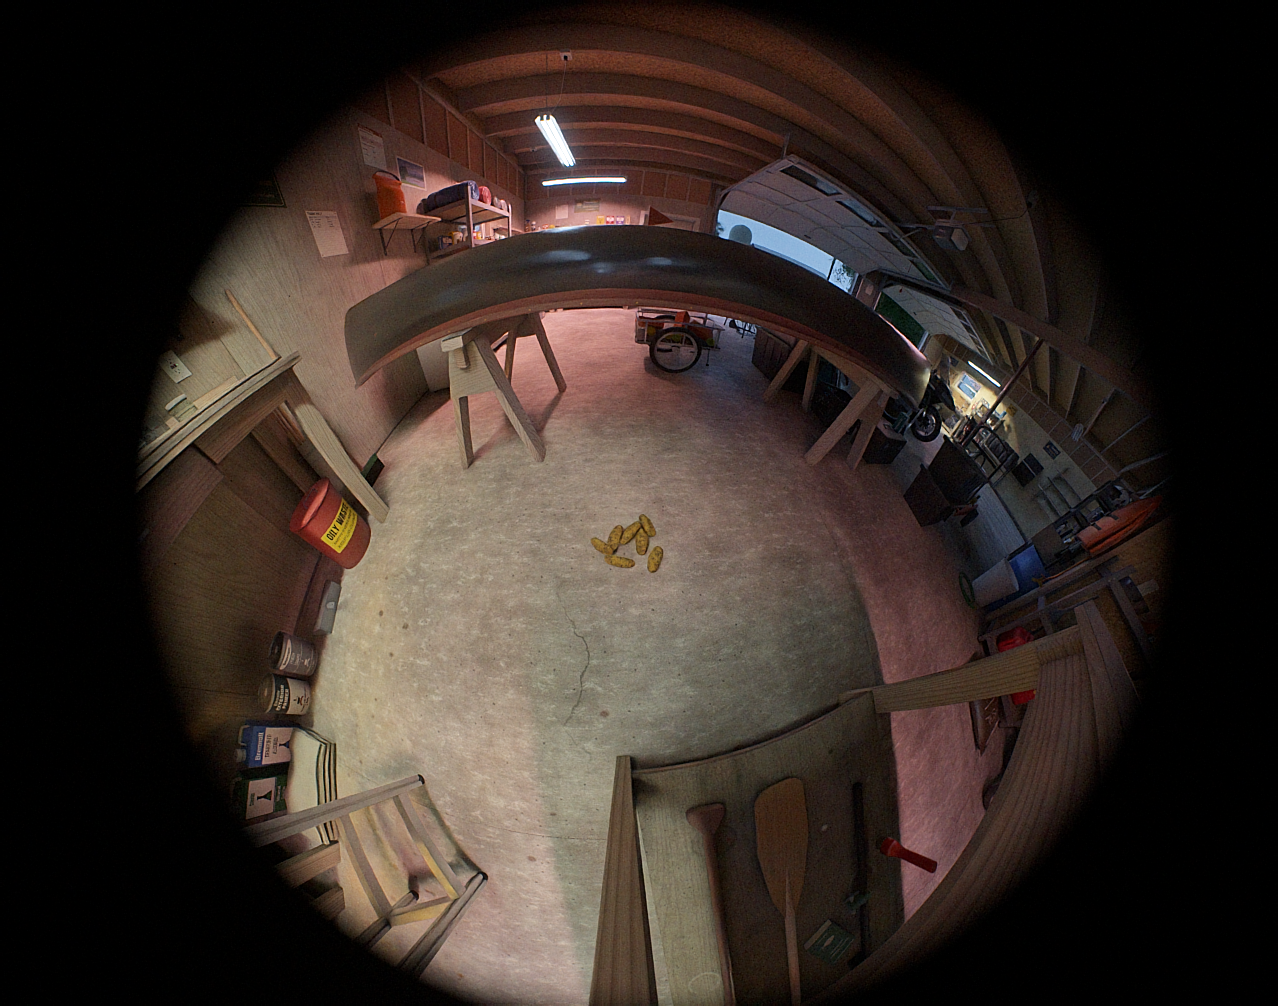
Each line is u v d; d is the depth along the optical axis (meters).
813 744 0.403
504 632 0.676
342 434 0.698
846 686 0.640
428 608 0.649
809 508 1.136
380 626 0.539
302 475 0.424
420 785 0.244
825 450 1.237
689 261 0.500
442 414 1.333
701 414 1.485
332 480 0.624
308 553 0.475
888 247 1.321
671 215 2.327
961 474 0.826
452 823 0.211
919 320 3.101
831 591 0.880
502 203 0.908
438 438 1.177
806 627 0.787
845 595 0.872
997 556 1.230
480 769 0.377
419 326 0.485
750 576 0.896
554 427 1.277
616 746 0.523
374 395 0.914
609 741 0.530
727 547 0.960
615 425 1.325
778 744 0.415
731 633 0.767
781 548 0.982
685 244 0.473
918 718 0.485
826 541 1.029
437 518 0.870
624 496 1.048
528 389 1.527
